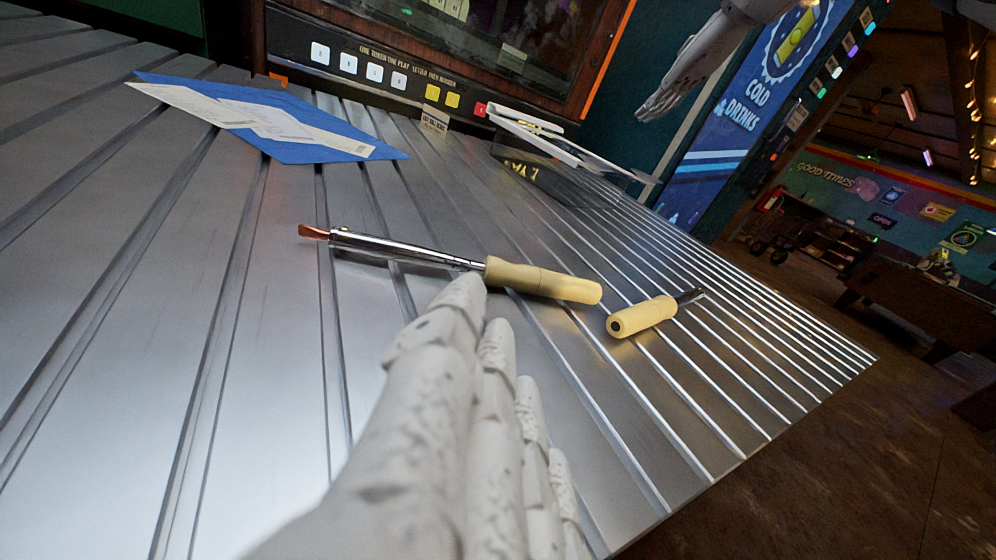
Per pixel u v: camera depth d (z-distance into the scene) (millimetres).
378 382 175
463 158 645
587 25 1048
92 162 243
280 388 154
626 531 157
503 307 275
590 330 294
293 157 366
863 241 7766
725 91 1171
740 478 1178
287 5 647
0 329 131
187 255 198
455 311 67
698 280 550
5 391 116
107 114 299
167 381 139
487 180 576
